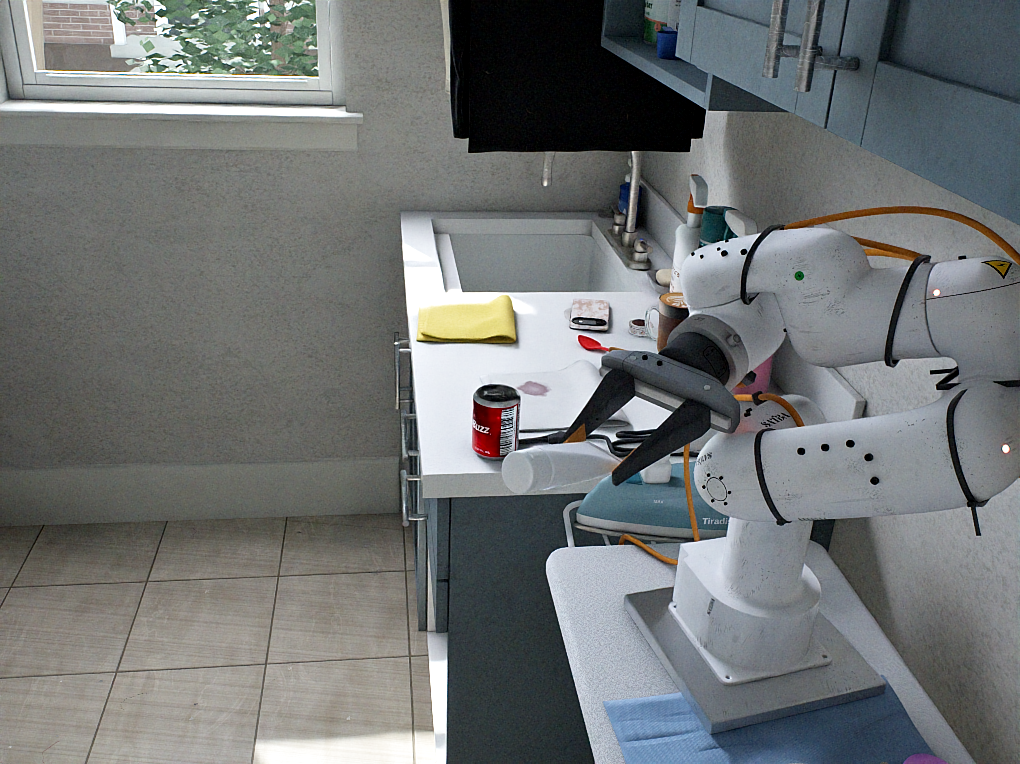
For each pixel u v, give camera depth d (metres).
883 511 0.752
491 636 1.478
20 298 2.462
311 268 2.523
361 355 2.647
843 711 0.969
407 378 2.694
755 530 0.945
